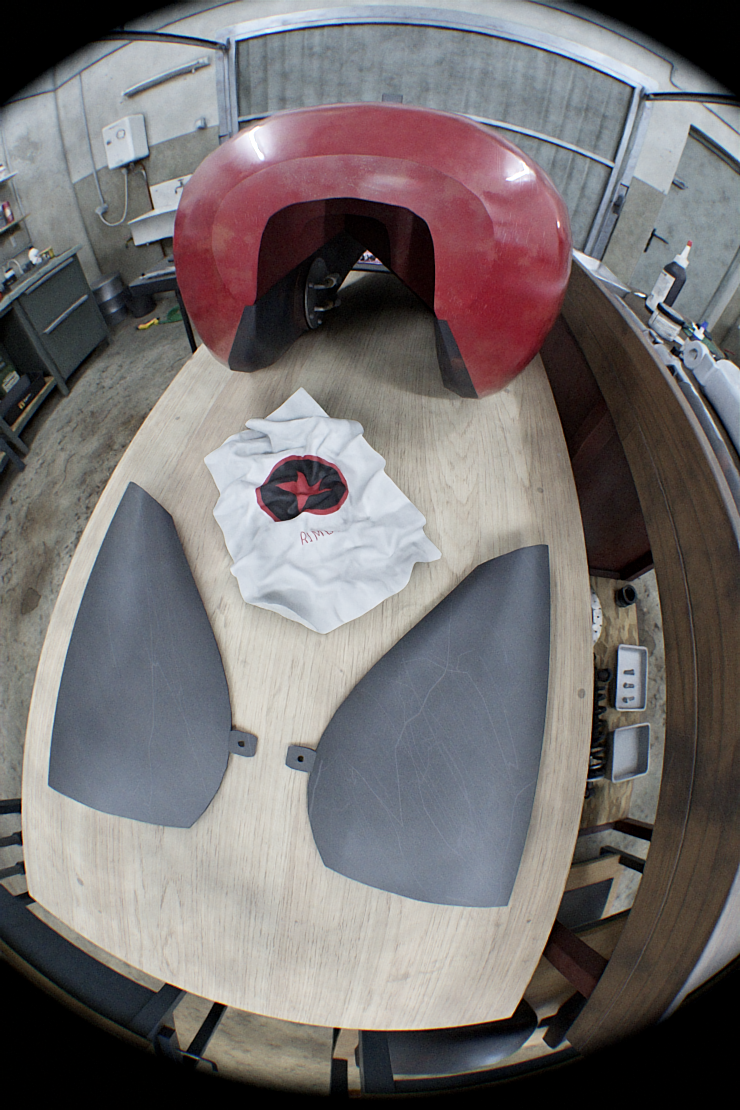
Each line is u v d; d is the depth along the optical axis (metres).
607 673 0.788
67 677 0.227
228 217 0.190
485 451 0.419
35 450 1.358
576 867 0.595
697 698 0.180
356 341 0.519
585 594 0.337
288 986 0.119
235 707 0.270
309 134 0.138
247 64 0.512
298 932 0.164
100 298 1.723
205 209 0.185
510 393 0.480
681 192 0.804
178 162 1.090
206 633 0.285
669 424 0.264
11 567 1.034
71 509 1.197
